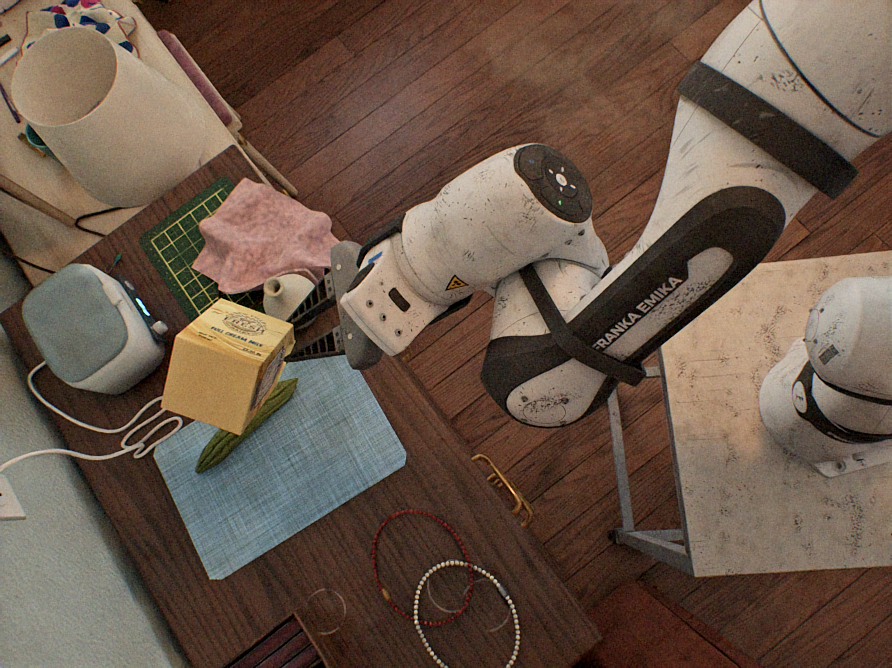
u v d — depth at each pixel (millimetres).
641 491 1775
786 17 354
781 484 877
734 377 916
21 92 1029
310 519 941
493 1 2191
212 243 1042
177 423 1000
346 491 945
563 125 2055
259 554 938
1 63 1398
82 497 1006
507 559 899
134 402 1016
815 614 1658
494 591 891
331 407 976
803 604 1667
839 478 870
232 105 2215
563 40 2126
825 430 772
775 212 388
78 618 829
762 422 898
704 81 394
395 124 2126
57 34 1027
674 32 2086
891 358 540
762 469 884
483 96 2112
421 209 543
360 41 2215
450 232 504
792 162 374
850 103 352
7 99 1371
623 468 1599
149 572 952
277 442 973
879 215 1875
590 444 1820
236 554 942
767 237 393
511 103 2095
